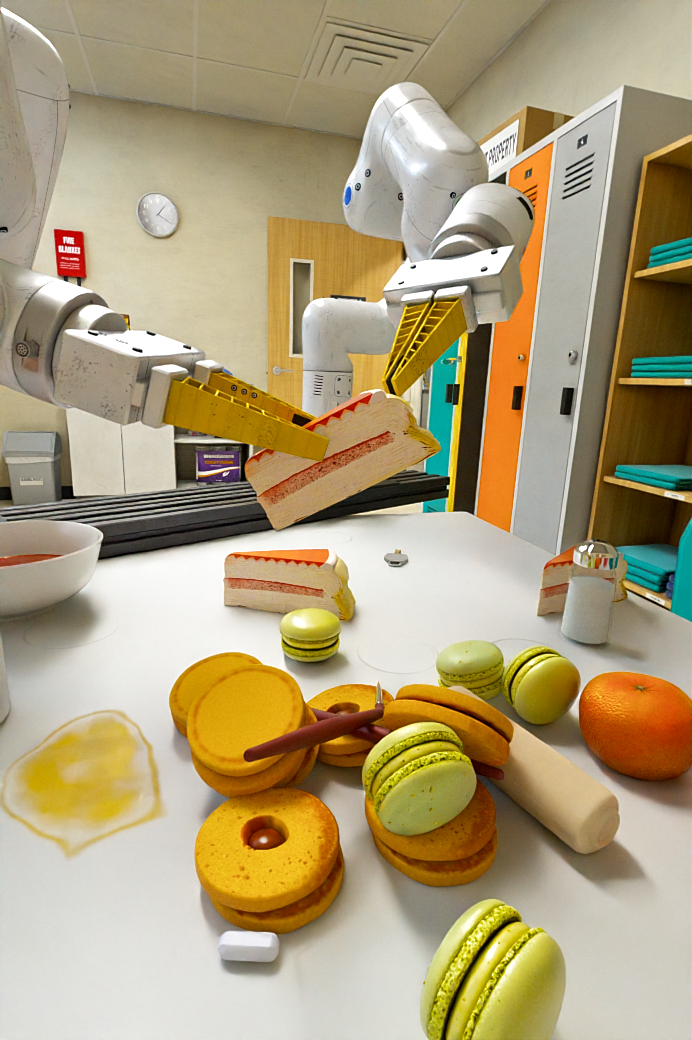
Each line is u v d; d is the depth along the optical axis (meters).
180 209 3.878
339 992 0.190
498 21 2.721
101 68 3.278
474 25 2.758
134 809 0.266
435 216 0.557
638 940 0.212
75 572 0.457
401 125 0.574
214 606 0.505
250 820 0.240
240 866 0.218
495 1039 0.147
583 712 0.314
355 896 0.226
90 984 0.189
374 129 0.617
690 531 0.901
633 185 1.668
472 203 0.481
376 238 4.112
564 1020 0.184
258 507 0.748
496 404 2.298
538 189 1.980
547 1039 0.162
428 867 0.233
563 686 0.331
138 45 3.035
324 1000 0.187
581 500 1.901
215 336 4.145
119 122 3.658
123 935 0.206
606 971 0.200
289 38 2.921
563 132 1.841
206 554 0.652
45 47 0.440
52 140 0.473
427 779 0.214
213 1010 0.183
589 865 0.245
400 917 0.217
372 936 0.210
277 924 0.207
